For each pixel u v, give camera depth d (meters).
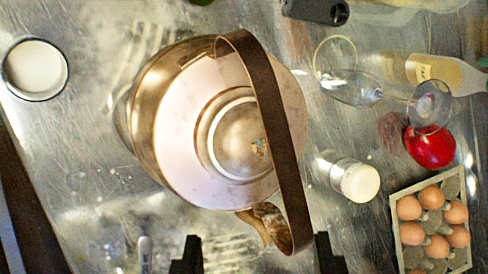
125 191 0.745
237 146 0.565
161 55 0.655
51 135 0.689
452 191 0.970
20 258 1.462
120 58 0.703
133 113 0.647
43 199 0.703
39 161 0.690
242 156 0.570
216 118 0.574
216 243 0.821
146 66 0.683
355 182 0.827
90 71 0.691
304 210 0.542
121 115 0.720
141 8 0.700
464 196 0.970
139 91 0.642
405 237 0.917
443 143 0.867
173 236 0.789
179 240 0.795
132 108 0.653
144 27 0.707
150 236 0.775
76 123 0.698
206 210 0.802
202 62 0.593
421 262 0.961
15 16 0.642
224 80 0.599
